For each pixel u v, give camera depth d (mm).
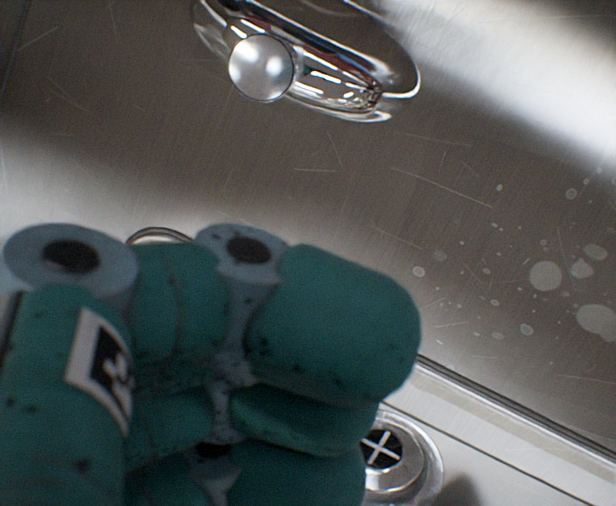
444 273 422
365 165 411
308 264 111
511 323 423
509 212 402
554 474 447
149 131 431
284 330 108
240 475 152
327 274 110
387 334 107
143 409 140
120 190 447
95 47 420
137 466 145
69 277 95
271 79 286
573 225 397
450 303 427
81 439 75
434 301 428
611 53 364
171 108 423
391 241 422
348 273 111
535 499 678
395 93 320
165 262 104
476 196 403
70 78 430
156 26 409
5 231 474
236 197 433
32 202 463
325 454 147
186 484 151
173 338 103
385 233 421
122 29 414
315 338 107
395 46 345
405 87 325
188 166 433
